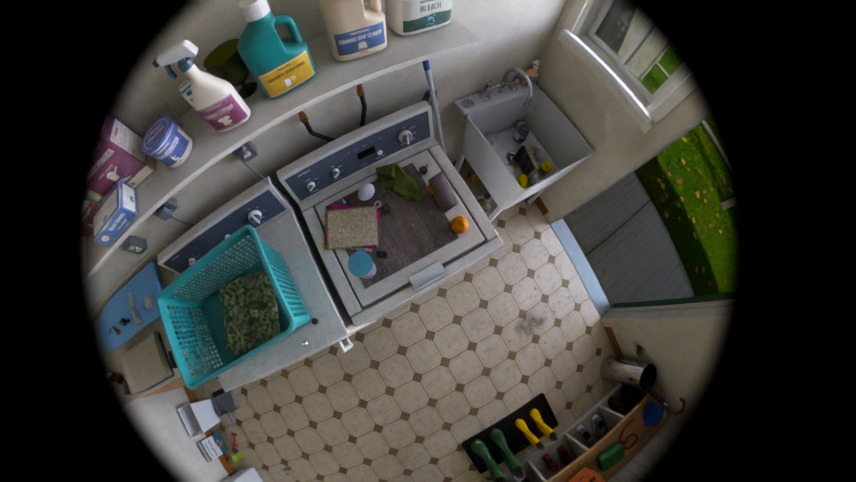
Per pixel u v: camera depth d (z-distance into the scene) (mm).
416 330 1841
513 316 1854
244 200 914
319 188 1071
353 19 465
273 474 1544
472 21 807
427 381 1756
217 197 998
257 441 1615
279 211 1052
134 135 451
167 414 1280
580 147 1275
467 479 1557
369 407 1711
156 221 844
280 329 965
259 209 983
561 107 1288
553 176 1188
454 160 2022
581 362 1755
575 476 1110
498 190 1380
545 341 1805
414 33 603
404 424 1680
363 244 1029
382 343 1821
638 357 1479
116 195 438
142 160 480
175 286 766
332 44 528
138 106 438
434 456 1615
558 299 1875
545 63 1191
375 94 993
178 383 1487
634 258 1939
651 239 1979
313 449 1620
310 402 1713
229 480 1275
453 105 1324
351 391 1739
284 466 1570
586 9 747
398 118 984
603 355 1758
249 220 973
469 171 2118
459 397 1725
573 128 1251
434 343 1818
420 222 1060
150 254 953
